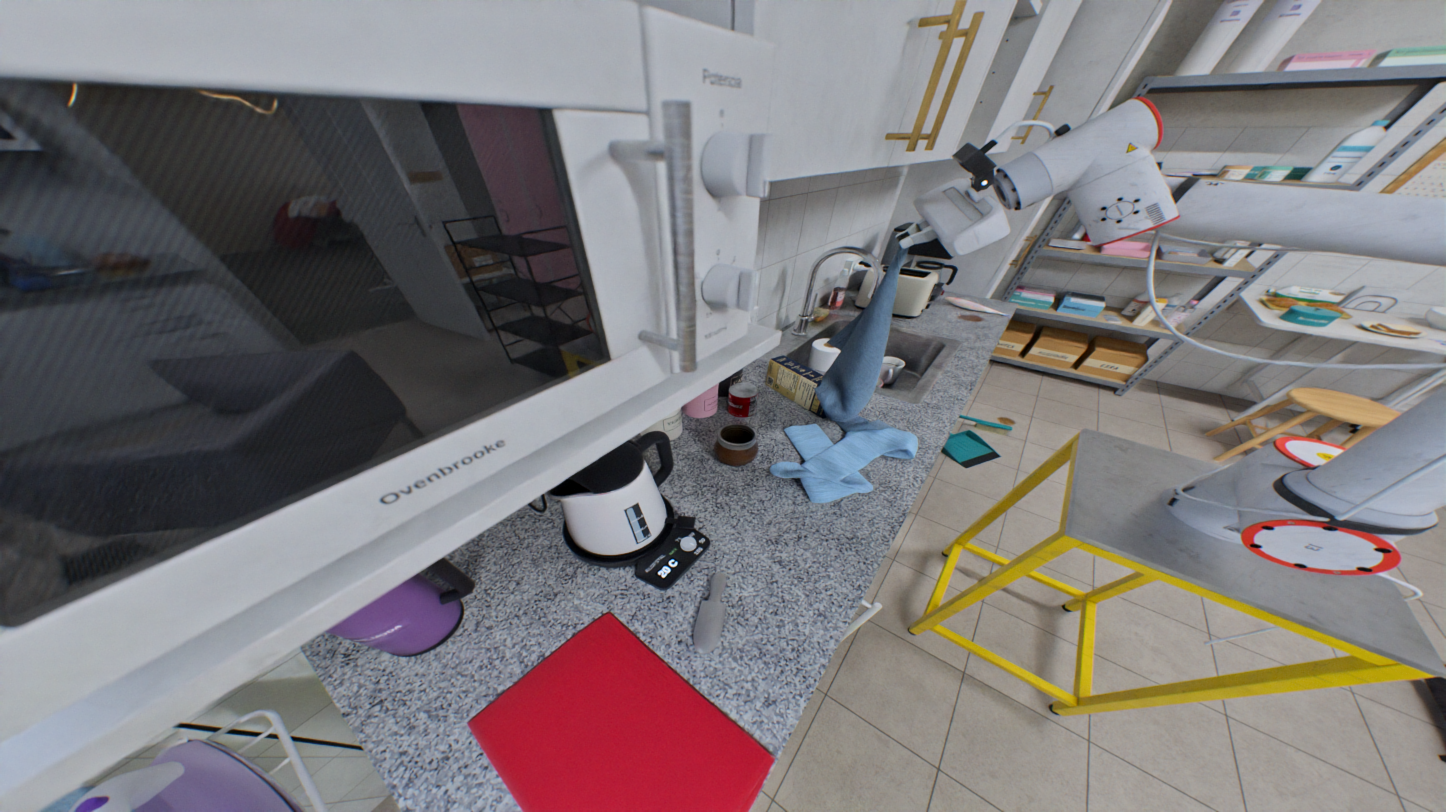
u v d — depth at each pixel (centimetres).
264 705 58.7
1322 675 61.5
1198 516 70.8
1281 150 181.3
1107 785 97.9
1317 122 172.1
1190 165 198.1
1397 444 45.2
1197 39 175.1
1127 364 237.6
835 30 35.4
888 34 42.3
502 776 40.8
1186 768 100.6
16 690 12.3
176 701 15.2
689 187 17.7
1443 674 52.4
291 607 17.7
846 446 83.0
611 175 19.1
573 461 26.5
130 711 14.5
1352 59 146.7
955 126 76.3
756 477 77.5
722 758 42.1
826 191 113.2
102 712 14.5
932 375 110.6
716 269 28.7
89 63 8.5
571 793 39.8
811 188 105.9
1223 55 174.1
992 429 213.9
